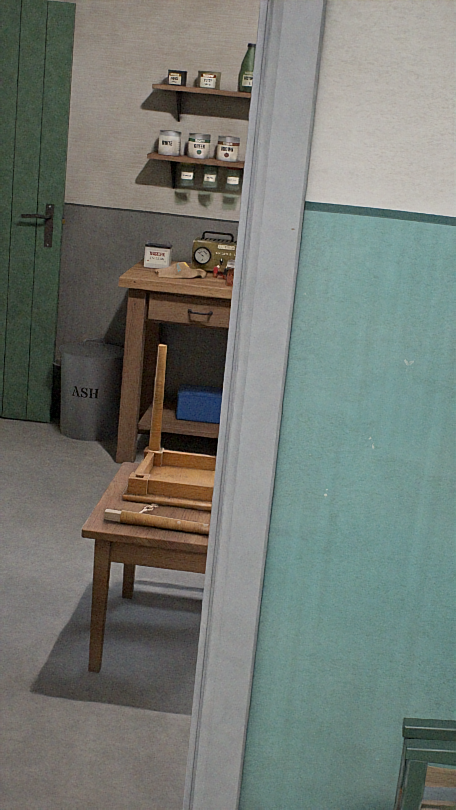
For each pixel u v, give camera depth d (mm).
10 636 3737
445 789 1422
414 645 1706
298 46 1502
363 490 1656
